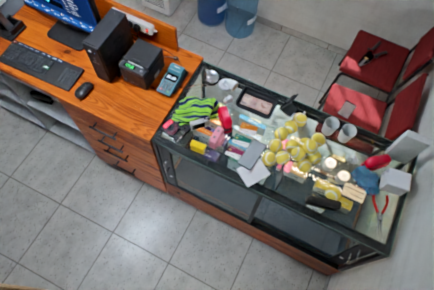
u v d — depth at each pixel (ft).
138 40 6.000
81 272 7.846
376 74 8.356
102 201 8.510
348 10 9.178
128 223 8.303
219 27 10.817
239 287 7.772
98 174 8.791
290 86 9.975
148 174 7.628
